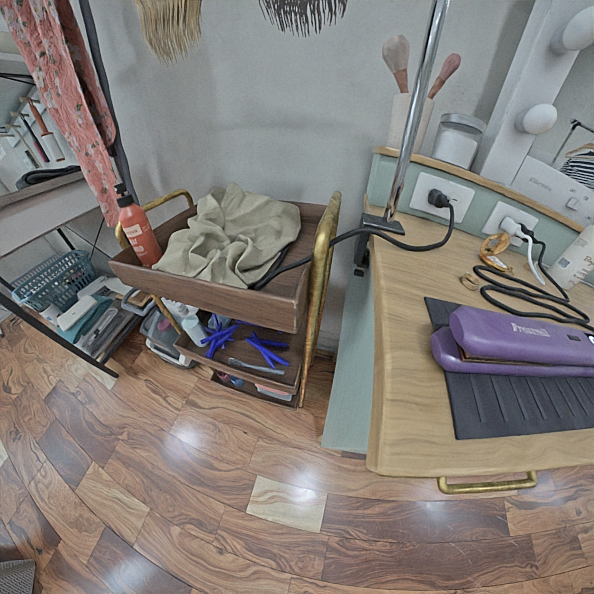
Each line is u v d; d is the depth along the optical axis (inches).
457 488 3.48
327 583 10.30
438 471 2.10
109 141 10.34
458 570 9.35
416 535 13.48
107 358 24.94
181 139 14.63
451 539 12.22
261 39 7.65
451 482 17.85
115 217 16.22
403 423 2.79
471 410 2.69
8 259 29.97
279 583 10.20
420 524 14.43
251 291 7.06
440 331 3.63
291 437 24.77
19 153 15.63
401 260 6.72
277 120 12.64
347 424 6.55
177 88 10.61
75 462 14.77
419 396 3.14
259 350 19.22
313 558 12.46
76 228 30.90
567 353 2.11
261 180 17.37
